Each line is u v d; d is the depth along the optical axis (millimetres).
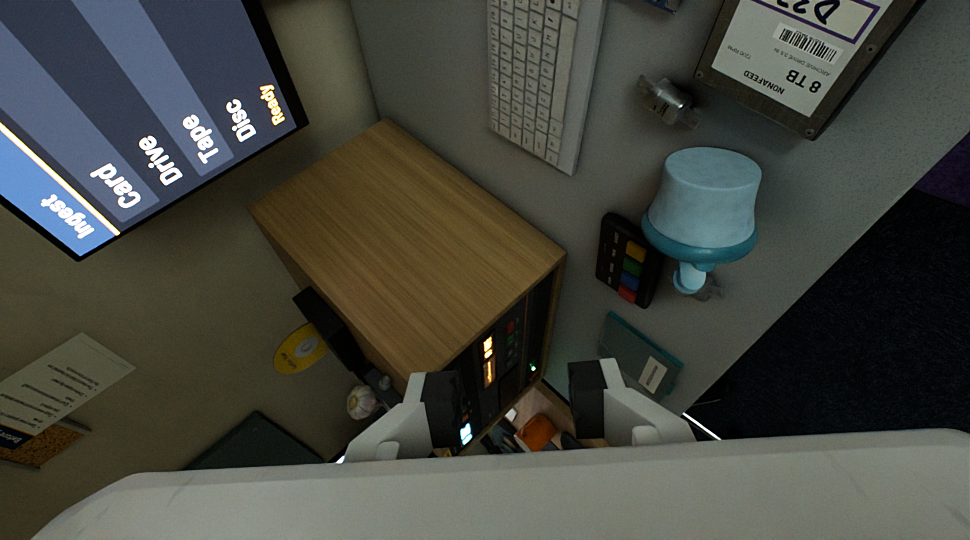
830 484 92
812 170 396
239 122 613
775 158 413
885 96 329
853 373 1453
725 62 367
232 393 1192
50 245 700
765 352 1678
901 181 353
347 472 110
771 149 411
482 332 704
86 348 823
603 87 505
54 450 906
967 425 1287
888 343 1306
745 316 555
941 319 1164
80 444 955
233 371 1146
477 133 740
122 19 468
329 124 918
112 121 514
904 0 273
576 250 736
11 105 450
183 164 595
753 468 98
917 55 304
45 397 825
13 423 813
